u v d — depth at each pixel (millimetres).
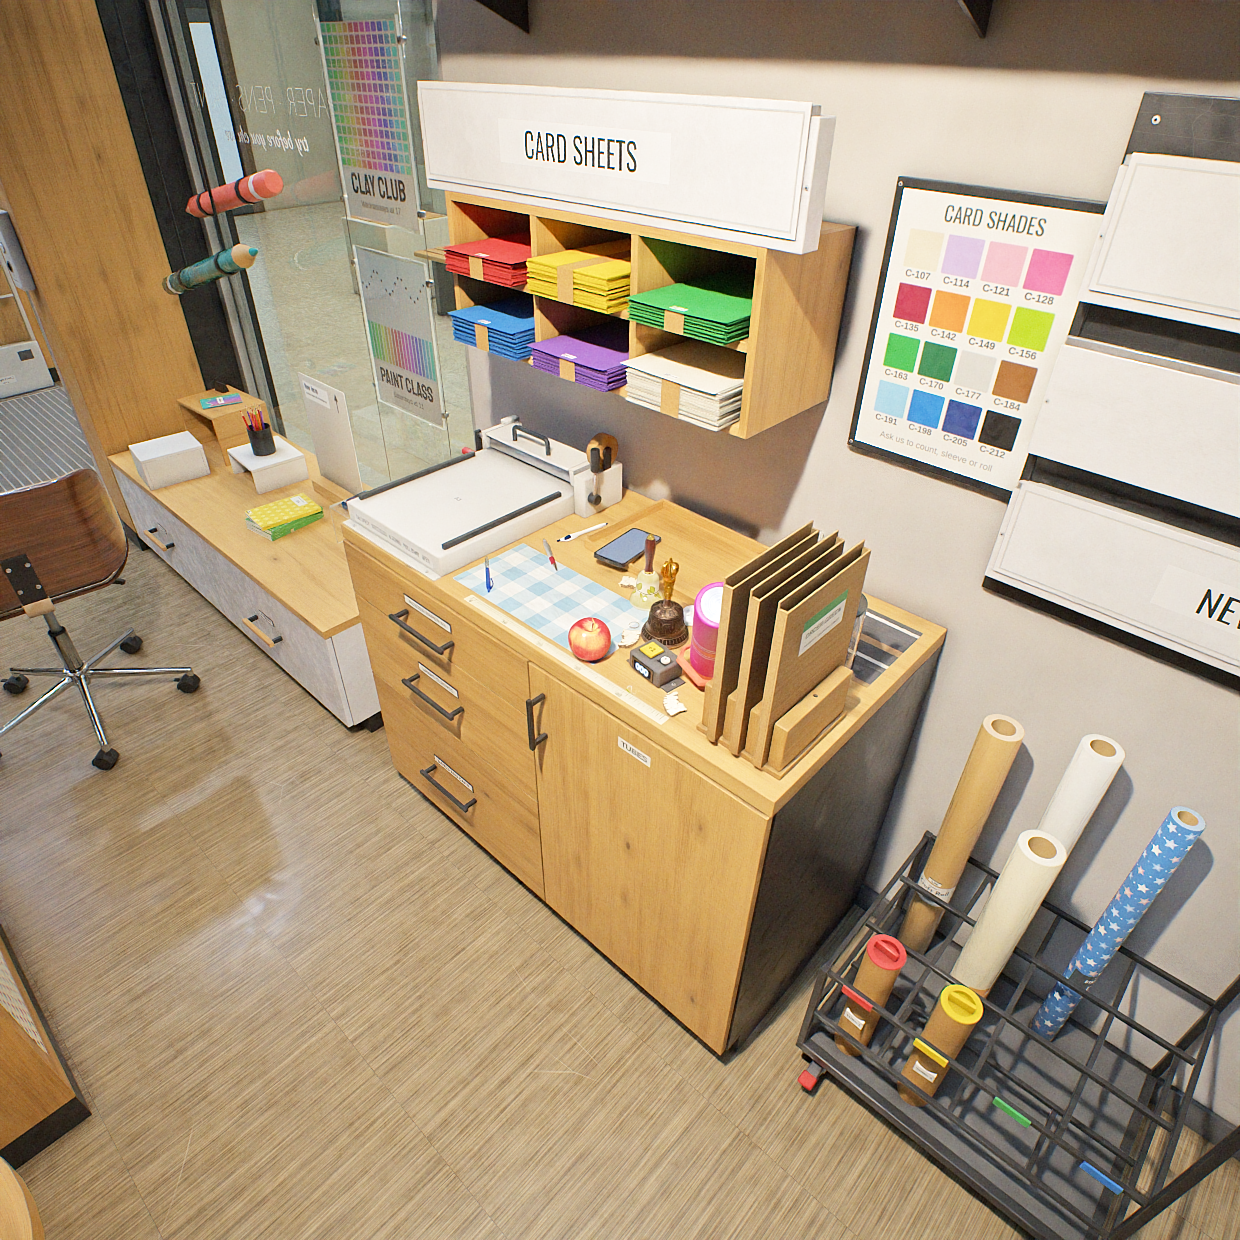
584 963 1911
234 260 2413
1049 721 1456
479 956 1922
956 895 1806
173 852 2151
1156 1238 1456
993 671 1493
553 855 1785
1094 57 997
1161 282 1004
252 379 3408
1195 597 1137
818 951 1942
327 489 2828
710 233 1193
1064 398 1150
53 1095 1516
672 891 1482
